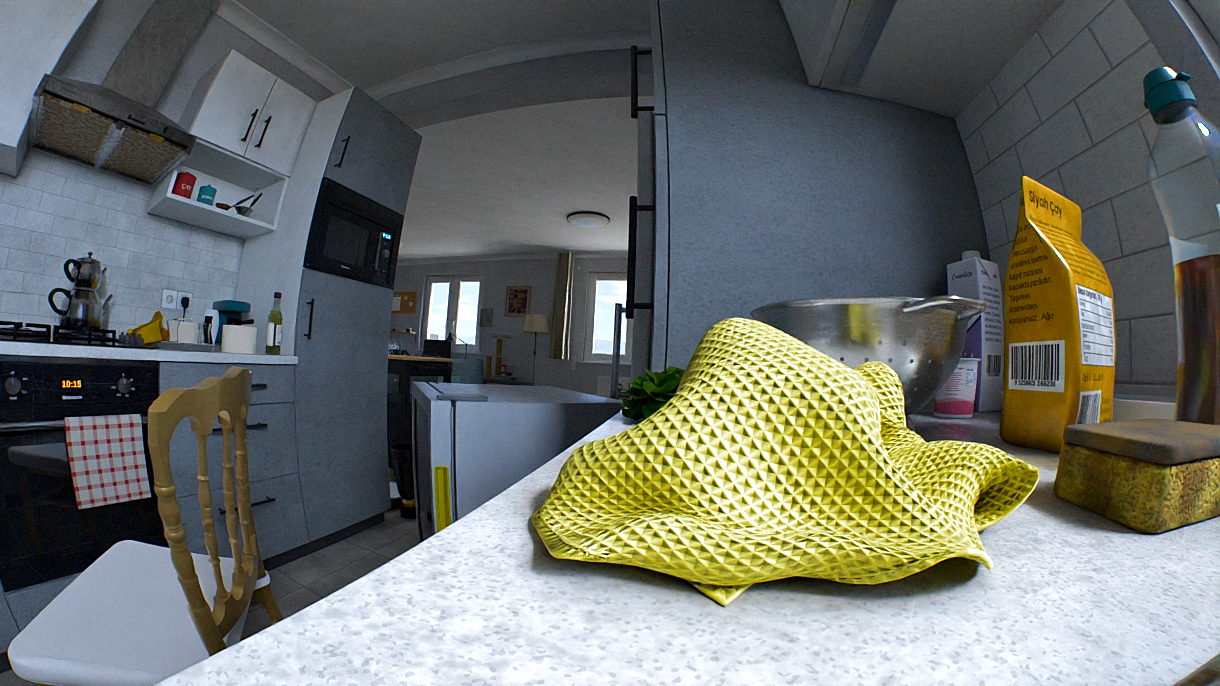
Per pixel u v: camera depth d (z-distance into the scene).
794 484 0.091
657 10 0.584
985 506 0.080
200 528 0.752
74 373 0.403
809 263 0.515
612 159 3.071
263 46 1.138
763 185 0.533
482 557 0.094
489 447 0.817
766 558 0.068
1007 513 0.069
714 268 0.545
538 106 2.303
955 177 0.450
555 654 0.056
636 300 1.212
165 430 0.237
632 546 0.080
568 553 0.080
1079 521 0.053
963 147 0.443
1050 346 0.141
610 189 3.709
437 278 6.838
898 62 0.374
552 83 1.691
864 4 0.290
